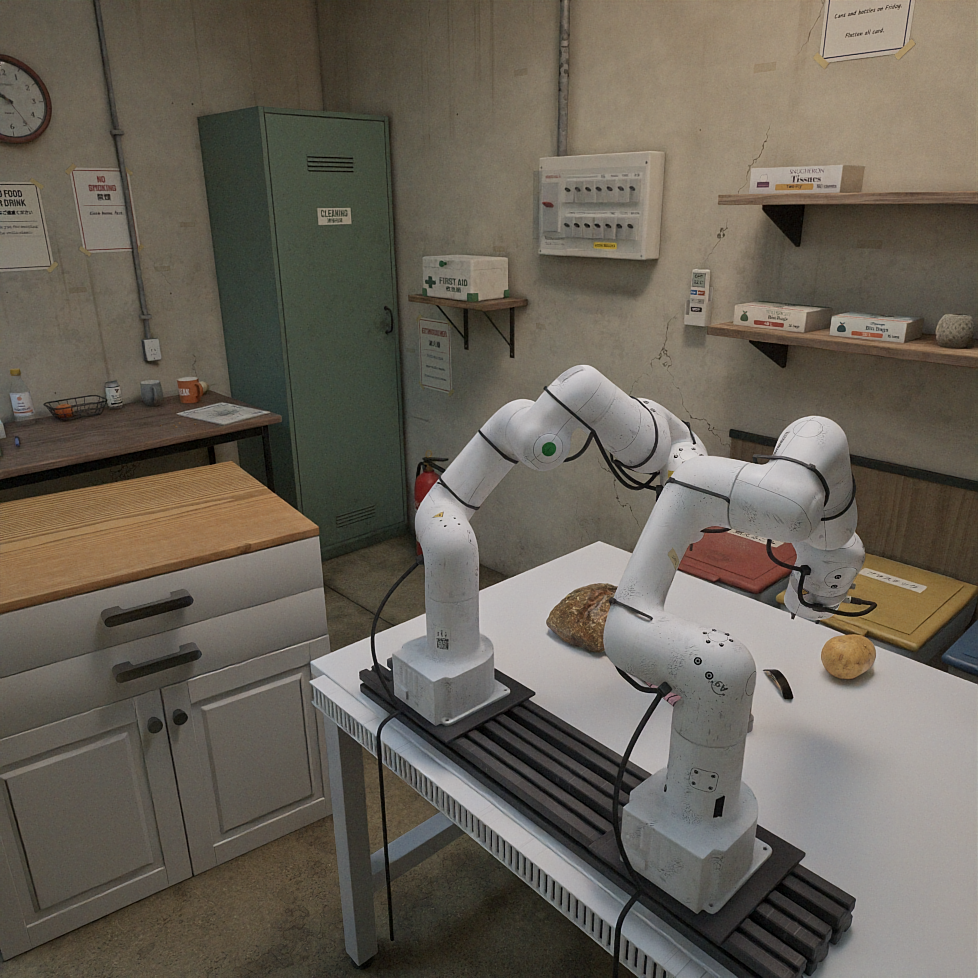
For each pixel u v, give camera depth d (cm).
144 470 334.0
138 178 304.9
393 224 332.5
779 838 94.8
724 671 81.0
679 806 88.1
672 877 86.2
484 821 104.5
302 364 316.4
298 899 179.2
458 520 115.2
